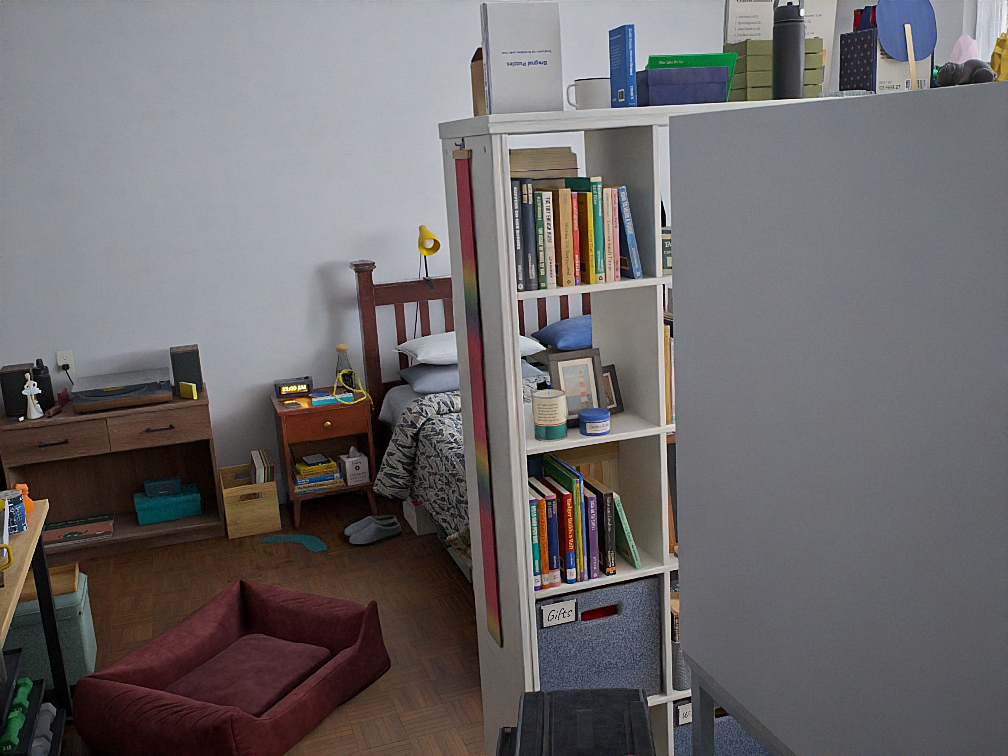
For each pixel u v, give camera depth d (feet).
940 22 15.281
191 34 15.208
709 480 5.492
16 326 15.230
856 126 3.959
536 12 7.047
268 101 15.762
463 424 8.363
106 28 14.817
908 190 3.729
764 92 7.909
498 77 7.068
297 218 16.270
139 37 14.984
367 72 16.167
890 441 4.012
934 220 3.623
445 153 7.801
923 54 8.495
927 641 3.958
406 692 10.850
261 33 15.528
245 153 15.806
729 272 5.010
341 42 15.942
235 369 16.432
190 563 14.751
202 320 16.105
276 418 16.263
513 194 6.872
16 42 14.475
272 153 15.940
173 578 14.250
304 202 16.255
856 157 3.983
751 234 4.775
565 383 7.700
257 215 16.056
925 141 3.614
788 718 5.031
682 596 6.001
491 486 7.795
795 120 4.331
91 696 9.951
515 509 7.317
